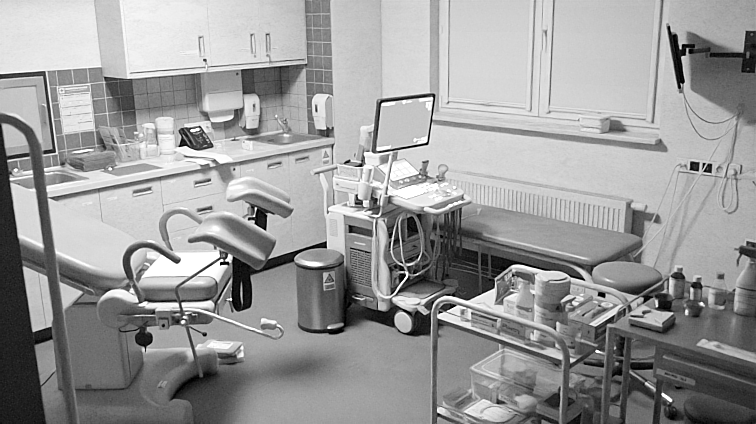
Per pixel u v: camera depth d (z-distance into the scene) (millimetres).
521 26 5024
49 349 4209
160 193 4646
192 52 4924
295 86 5801
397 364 3966
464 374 3847
